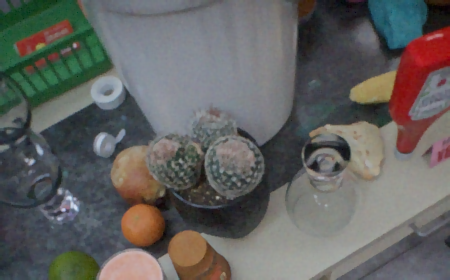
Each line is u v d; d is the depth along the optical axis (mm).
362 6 783
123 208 709
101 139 714
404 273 1399
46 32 835
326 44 766
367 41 758
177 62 510
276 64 579
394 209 655
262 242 663
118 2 431
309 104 730
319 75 747
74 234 704
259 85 585
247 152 501
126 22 466
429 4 752
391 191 665
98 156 747
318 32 776
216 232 620
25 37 856
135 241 649
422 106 544
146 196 669
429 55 482
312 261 644
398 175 672
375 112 711
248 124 644
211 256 552
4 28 863
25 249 706
